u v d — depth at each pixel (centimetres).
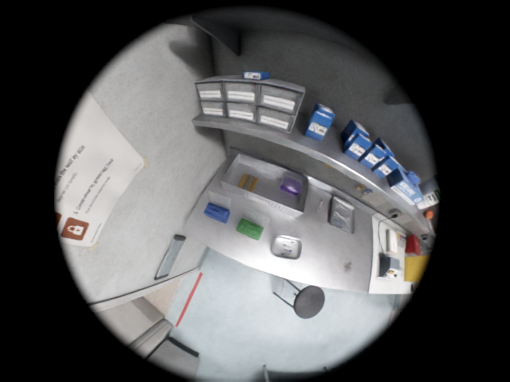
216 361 54.4
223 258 129.4
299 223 62.0
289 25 9.5
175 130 34.9
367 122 26.1
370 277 42.0
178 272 73.5
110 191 19.0
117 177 20.3
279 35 15.1
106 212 18.6
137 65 10.0
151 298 89.9
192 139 46.5
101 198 16.5
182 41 13.5
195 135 47.1
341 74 18.4
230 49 19.8
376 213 59.7
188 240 78.2
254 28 13.8
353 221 60.3
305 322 85.4
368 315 69.1
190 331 76.0
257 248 55.4
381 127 23.3
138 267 33.4
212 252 132.1
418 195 15.3
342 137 31.5
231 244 55.9
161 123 27.8
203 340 71.3
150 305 82.7
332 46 12.0
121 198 23.3
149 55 10.4
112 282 19.2
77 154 7.9
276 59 23.4
